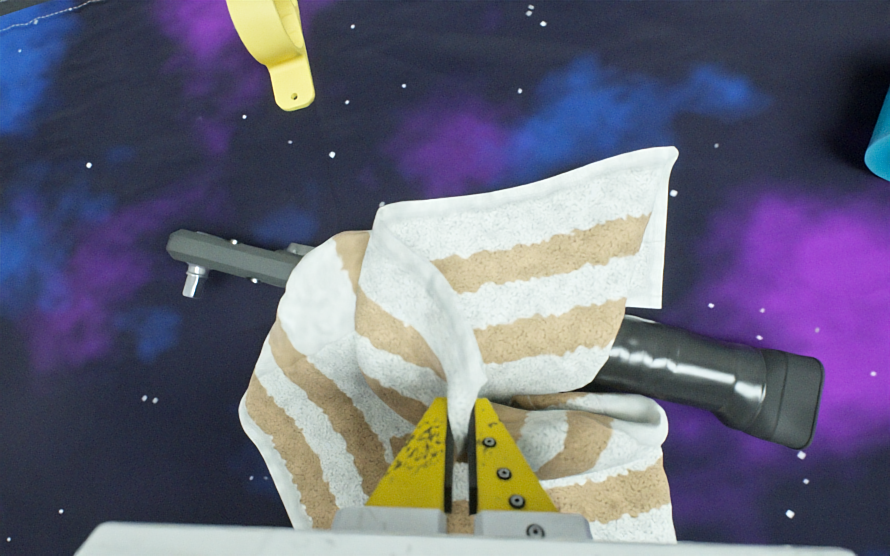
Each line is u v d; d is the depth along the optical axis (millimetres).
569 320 157
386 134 213
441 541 66
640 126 197
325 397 191
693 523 177
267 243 214
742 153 190
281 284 177
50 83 242
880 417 172
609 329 156
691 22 200
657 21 202
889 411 172
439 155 208
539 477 138
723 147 192
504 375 164
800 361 154
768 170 188
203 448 207
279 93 219
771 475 175
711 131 193
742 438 178
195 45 232
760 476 175
